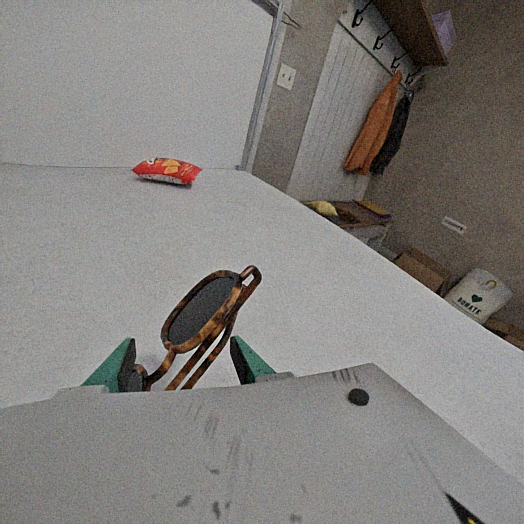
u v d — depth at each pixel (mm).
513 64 1478
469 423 224
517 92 1475
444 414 226
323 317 319
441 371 279
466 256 1834
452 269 1940
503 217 1603
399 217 2277
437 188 1935
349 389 67
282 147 1412
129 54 499
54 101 469
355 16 1122
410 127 2008
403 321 354
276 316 299
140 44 501
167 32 517
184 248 372
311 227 580
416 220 2143
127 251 327
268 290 339
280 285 355
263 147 1333
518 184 1520
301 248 473
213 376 211
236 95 721
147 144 646
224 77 662
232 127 784
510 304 1644
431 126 1869
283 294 340
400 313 371
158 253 344
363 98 1544
